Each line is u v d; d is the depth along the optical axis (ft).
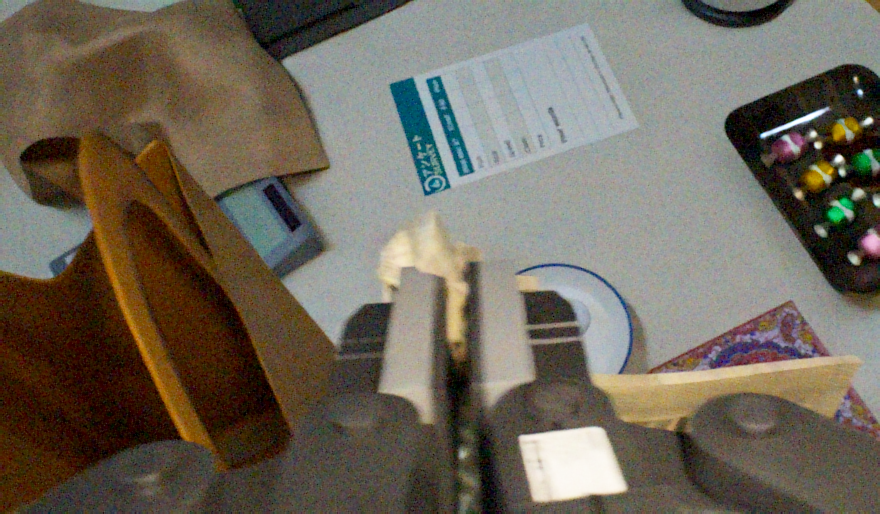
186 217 1.285
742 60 2.169
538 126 2.110
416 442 0.291
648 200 1.987
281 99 2.099
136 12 2.397
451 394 0.378
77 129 2.142
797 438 0.284
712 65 2.168
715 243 1.920
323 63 2.266
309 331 1.554
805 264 1.878
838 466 0.270
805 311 1.825
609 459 0.276
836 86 2.072
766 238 1.917
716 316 1.834
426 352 0.352
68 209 2.094
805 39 2.187
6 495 1.132
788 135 1.991
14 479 1.171
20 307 1.191
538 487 0.265
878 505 0.253
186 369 1.435
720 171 2.012
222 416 1.671
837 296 1.836
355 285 1.934
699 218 1.954
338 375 0.365
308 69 2.259
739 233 1.928
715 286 1.868
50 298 1.145
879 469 0.268
